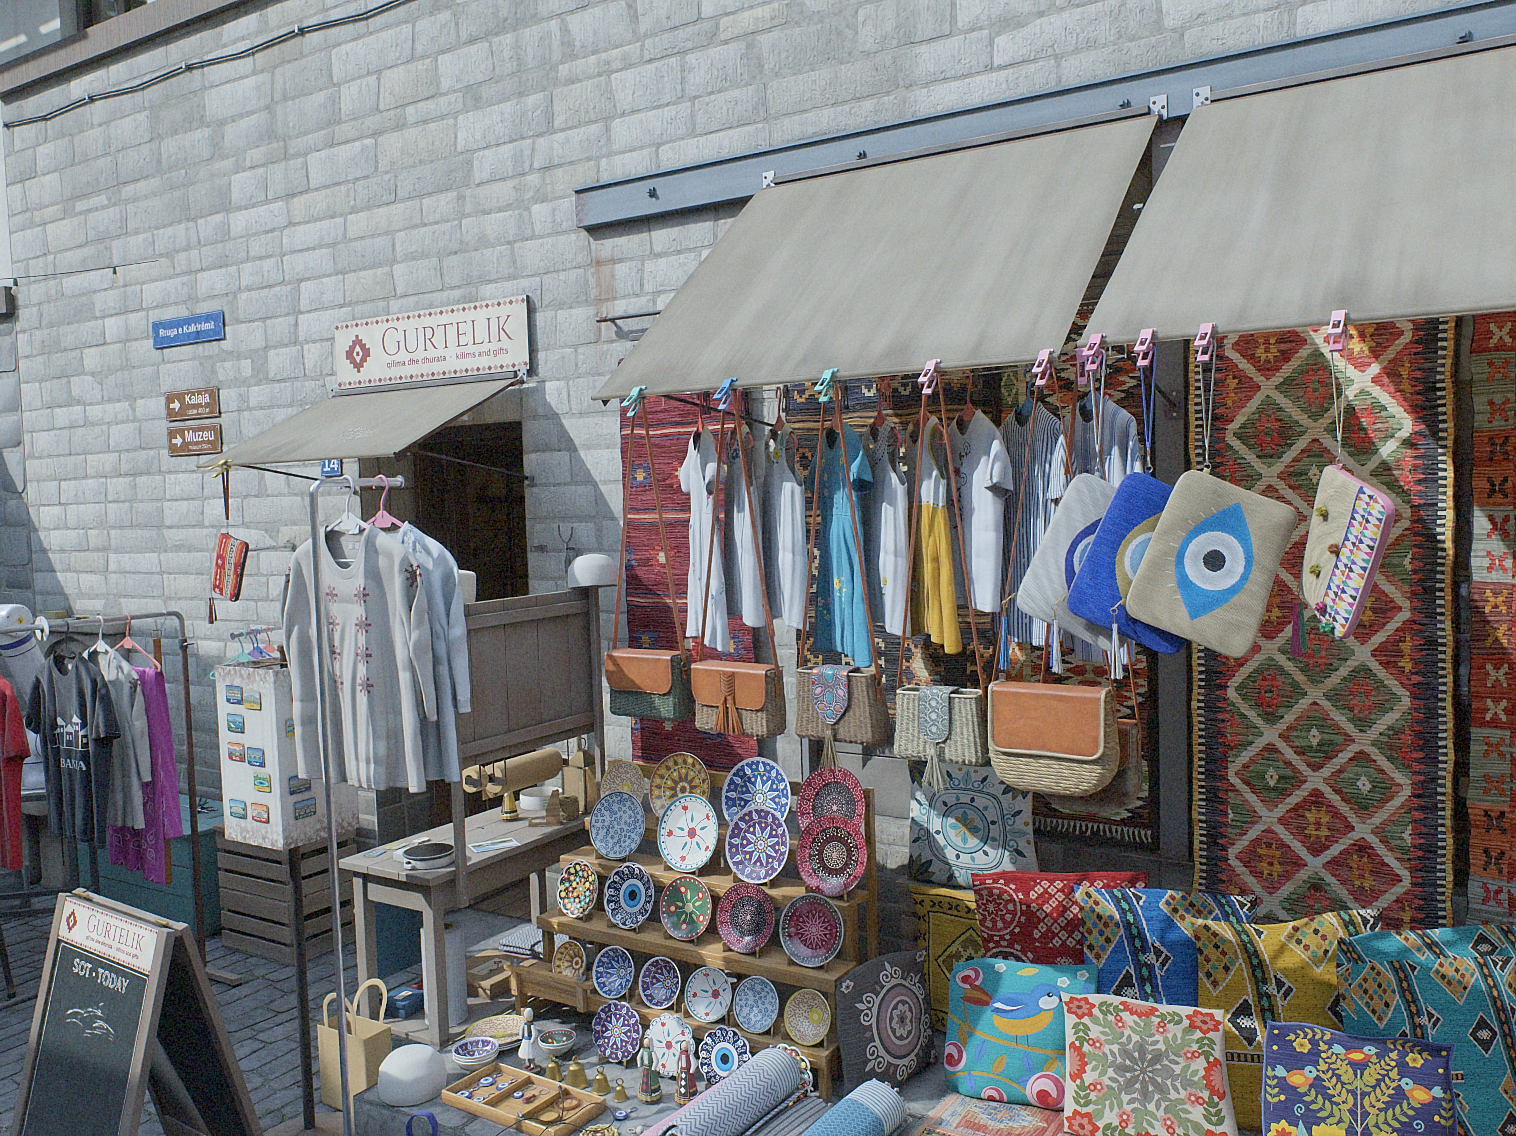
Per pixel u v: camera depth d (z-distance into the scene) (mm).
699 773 3983
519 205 4645
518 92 4608
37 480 6599
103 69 6010
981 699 2735
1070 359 3517
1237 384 3278
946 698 2742
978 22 3638
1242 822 3349
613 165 4393
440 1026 3789
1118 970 3229
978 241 3162
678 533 4294
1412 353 3060
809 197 3769
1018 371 3599
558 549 4661
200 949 4944
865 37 3835
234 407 5647
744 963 3503
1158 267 2571
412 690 2965
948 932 3611
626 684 3222
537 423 4670
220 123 5561
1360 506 2108
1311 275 2333
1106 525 2360
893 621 3022
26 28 6351
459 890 3790
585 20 4416
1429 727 3095
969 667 3734
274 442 4729
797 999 3351
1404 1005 2893
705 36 4149
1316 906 3270
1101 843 3686
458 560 5617
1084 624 2410
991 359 2671
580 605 4293
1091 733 2561
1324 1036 2877
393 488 5390
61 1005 3117
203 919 4952
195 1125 3315
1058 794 2628
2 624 4932
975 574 2918
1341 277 2288
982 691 2728
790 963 3454
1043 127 3489
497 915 5584
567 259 4537
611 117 4385
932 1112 3183
